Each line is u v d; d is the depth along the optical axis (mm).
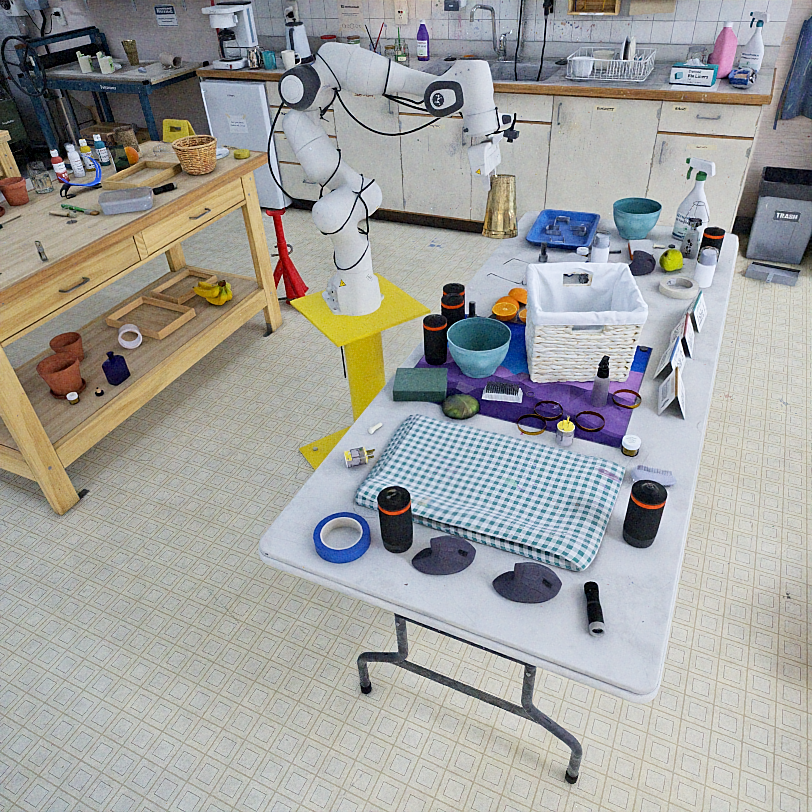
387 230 4315
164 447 2682
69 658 1939
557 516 1288
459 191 3998
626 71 3506
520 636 1098
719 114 3182
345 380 2989
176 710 1795
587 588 1140
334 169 1873
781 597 1973
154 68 4699
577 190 3688
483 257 3919
